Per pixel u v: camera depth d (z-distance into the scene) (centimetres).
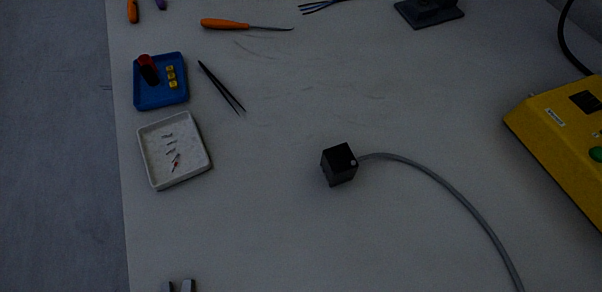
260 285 29.0
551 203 33.3
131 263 30.0
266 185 34.2
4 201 114.5
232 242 31.0
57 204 114.0
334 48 45.5
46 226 109.8
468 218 32.4
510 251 30.7
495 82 42.2
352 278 29.4
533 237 31.4
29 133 129.9
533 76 42.8
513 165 35.6
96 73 147.6
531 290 28.9
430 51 45.2
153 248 30.7
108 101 138.9
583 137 31.9
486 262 30.2
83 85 143.7
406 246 30.9
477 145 37.0
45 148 126.2
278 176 34.8
